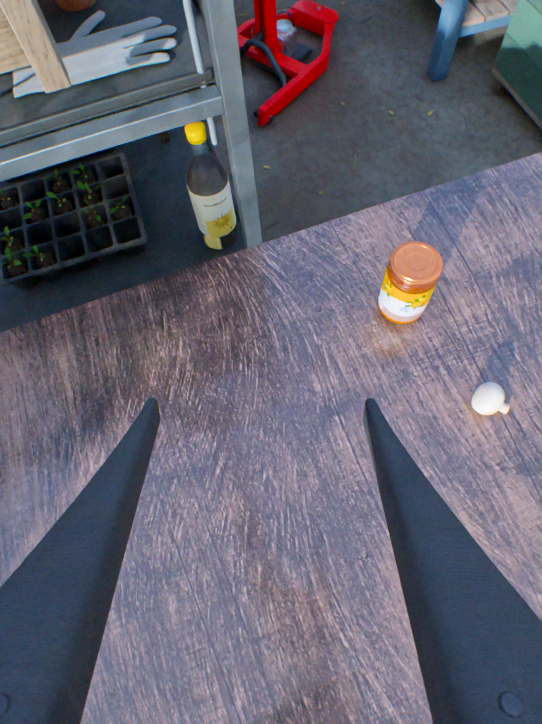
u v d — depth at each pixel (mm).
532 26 1667
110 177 1113
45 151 593
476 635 103
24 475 647
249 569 585
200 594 576
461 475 615
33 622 104
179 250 1031
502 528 587
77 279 1016
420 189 1801
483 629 104
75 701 102
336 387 673
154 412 177
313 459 634
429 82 2037
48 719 91
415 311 665
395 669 533
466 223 774
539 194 790
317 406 664
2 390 700
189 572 587
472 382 665
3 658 97
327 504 610
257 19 1894
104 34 661
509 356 677
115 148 1167
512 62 1818
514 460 619
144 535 607
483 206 786
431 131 1919
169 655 552
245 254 773
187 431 659
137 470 154
